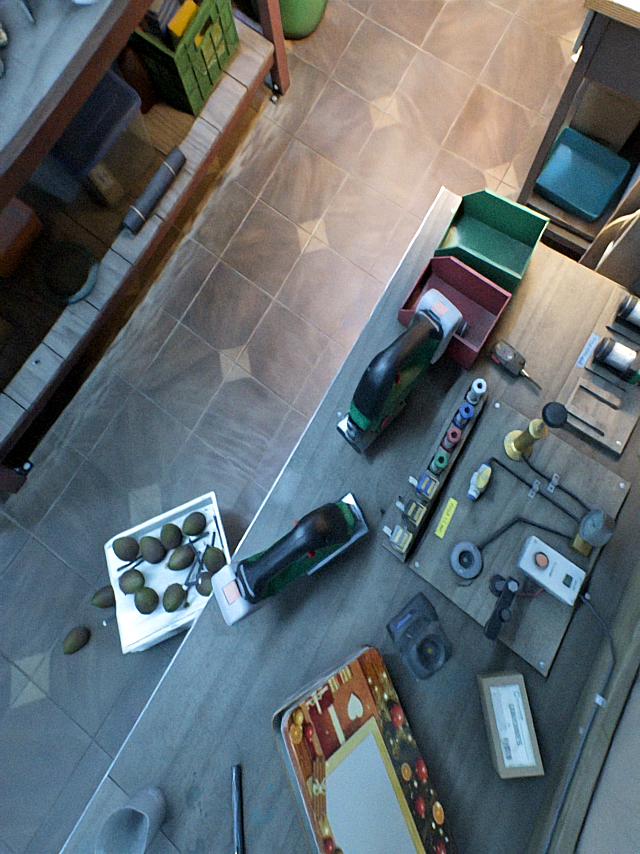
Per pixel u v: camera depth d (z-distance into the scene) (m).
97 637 1.733
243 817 0.873
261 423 1.870
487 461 0.966
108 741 1.661
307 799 0.693
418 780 0.782
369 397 0.839
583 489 0.944
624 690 0.806
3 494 1.868
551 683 0.889
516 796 0.857
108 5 1.339
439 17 2.223
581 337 1.027
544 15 2.183
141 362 1.956
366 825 0.714
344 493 0.984
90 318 1.784
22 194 1.908
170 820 0.880
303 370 1.908
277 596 0.948
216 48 1.920
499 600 0.828
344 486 0.987
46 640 1.743
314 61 2.220
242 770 0.888
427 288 1.070
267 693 0.911
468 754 0.872
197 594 1.515
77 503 1.843
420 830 0.753
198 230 2.074
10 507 1.855
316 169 2.105
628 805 0.721
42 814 1.632
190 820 0.878
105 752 1.655
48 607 1.767
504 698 0.841
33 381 1.741
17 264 1.834
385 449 0.999
